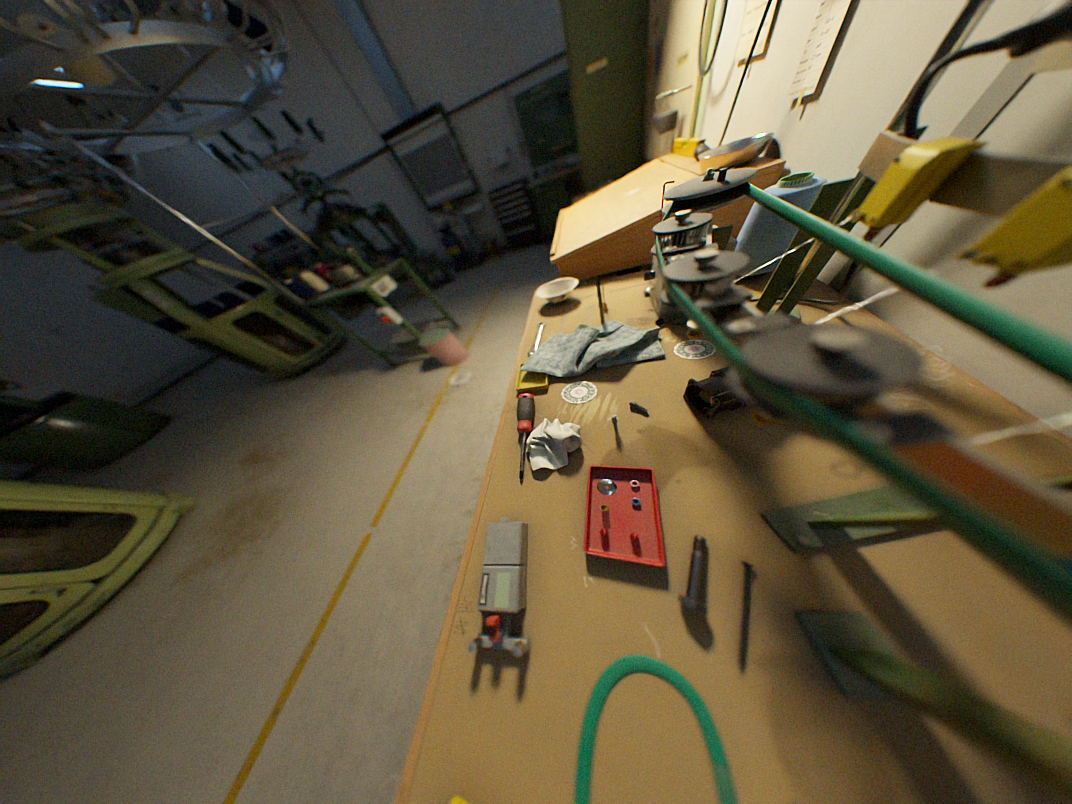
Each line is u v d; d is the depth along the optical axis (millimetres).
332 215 3103
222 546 1557
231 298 2518
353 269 1886
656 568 248
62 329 3986
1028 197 144
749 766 165
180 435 3032
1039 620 170
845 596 202
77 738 1044
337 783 749
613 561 262
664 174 773
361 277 1914
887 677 147
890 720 162
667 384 400
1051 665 159
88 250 2065
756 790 159
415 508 1335
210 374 4699
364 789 726
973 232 275
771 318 152
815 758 160
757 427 312
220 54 2823
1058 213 124
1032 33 171
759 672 189
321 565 1265
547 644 233
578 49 1313
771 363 122
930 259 313
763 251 459
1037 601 176
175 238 4867
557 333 602
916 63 304
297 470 1868
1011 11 235
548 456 371
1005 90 242
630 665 209
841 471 258
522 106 3018
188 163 3762
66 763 993
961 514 76
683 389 385
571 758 187
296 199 4110
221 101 1368
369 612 1048
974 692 160
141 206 4367
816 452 276
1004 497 104
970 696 128
